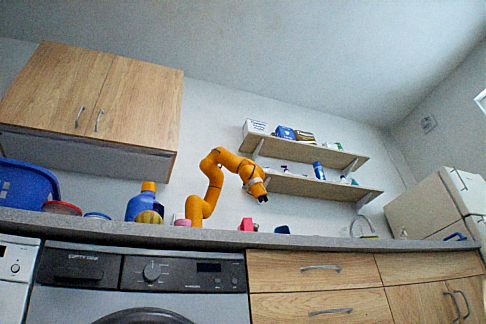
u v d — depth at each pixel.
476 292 1.189
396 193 2.417
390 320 0.929
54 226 0.682
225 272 0.823
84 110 1.311
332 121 2.730
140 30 1.927
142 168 1.464
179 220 0.893
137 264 0.743
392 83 2.525
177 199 1.575
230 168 1.235
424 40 2.156
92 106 1.344
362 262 1.045
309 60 2.264
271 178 1.711
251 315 0.780
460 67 2.352
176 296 0.736
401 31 2.084
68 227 0.695
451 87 2.429
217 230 0.857
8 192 0.825
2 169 0.843
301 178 1.746
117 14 1.810
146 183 1.048
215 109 2.174
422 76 2.473
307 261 0.957
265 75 2.351
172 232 0.799
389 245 1.100
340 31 2.066
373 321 0.904
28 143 1.224
